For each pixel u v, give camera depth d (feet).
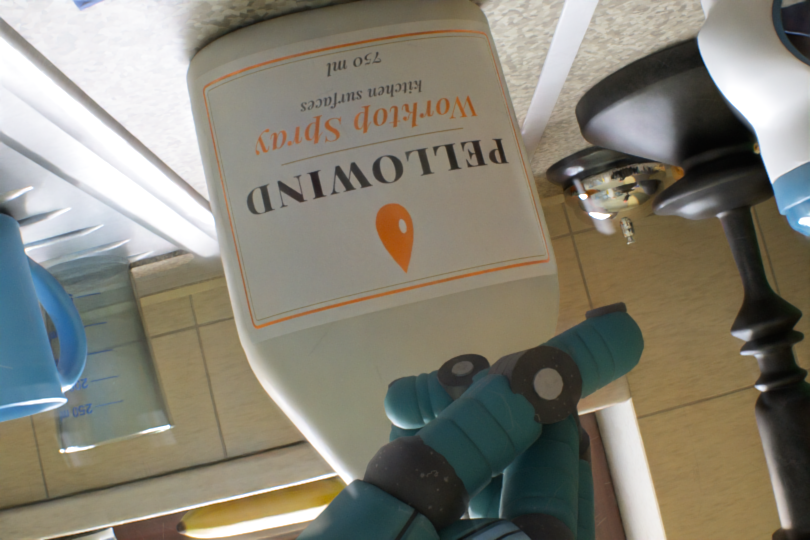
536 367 0.509
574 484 0.525
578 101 1.453
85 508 2.150
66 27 0.790
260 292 0.850
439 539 0.472
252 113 0.863
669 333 2.197
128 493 2.152
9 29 0.755
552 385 0.508
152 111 1.052
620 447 2.458
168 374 2.225
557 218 2.243
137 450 2.204
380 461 0.489
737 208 1.401
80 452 2.207
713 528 2.132
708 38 0.924
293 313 0.838
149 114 1.059
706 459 2.155
